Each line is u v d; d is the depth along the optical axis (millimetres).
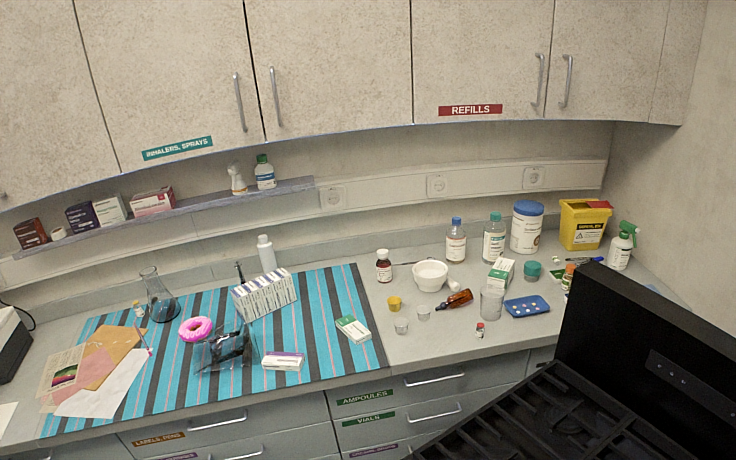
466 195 1499
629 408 1023
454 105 1010
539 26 906
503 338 1246
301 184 1263
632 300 882
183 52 758
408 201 1461
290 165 1314
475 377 1340
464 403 1411
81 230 1160
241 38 777
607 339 983
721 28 904
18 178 796
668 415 936
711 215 1182
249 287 1271
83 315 1382
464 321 1301
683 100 1118
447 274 1482
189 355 1211
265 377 1144
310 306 1361
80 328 1328
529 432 946
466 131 1384
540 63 945
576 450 957
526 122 1406
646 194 1435
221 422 1143
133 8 657
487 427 958
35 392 1114
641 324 889
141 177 1187
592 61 993
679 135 1204
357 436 1383
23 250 1125
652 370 915
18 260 1159
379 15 819
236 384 1127
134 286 1403
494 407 1002
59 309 1355
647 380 943
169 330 1297
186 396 1098
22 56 625
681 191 1272
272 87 844
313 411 1255
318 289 1427
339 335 1259
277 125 936
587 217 1495
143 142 861
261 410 1198
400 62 906
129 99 785
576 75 1014
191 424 1160
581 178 1556
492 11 862
